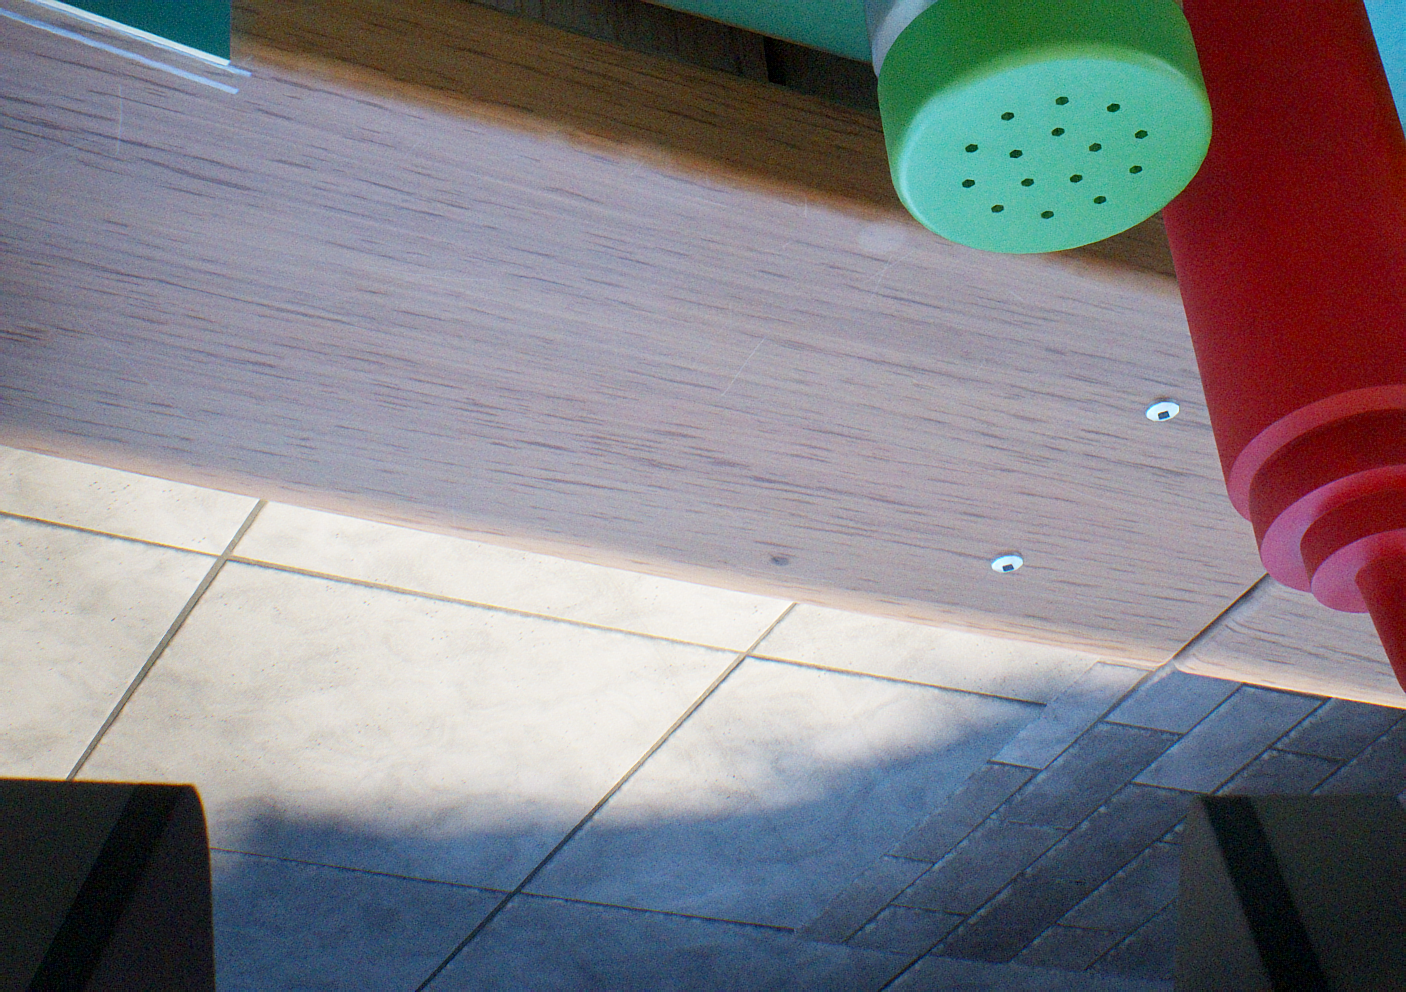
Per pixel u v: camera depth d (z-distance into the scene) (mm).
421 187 679
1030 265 734
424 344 722
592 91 686
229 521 2556
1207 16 671
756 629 2802
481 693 2824
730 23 731
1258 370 617
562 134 675
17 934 87
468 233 694
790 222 707
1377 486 601
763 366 748
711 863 3143
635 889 3165
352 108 657
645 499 784
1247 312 626
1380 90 666
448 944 3210
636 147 684
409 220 687
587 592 2715
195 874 102
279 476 754
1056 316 750
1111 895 3339
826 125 721
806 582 825
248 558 2610
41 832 95
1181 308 755
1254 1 669
